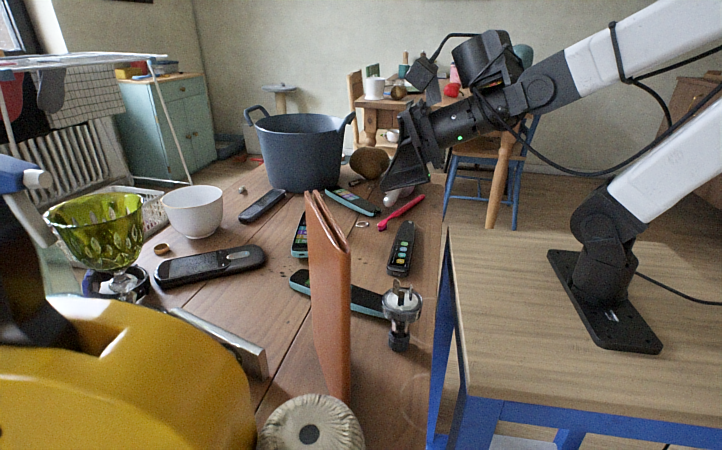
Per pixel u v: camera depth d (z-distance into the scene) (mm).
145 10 2665
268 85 3138
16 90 1412
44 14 2083
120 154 2453
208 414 186
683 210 2527
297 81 3242
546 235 640
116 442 174
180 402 177
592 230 431
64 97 1587
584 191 2795
